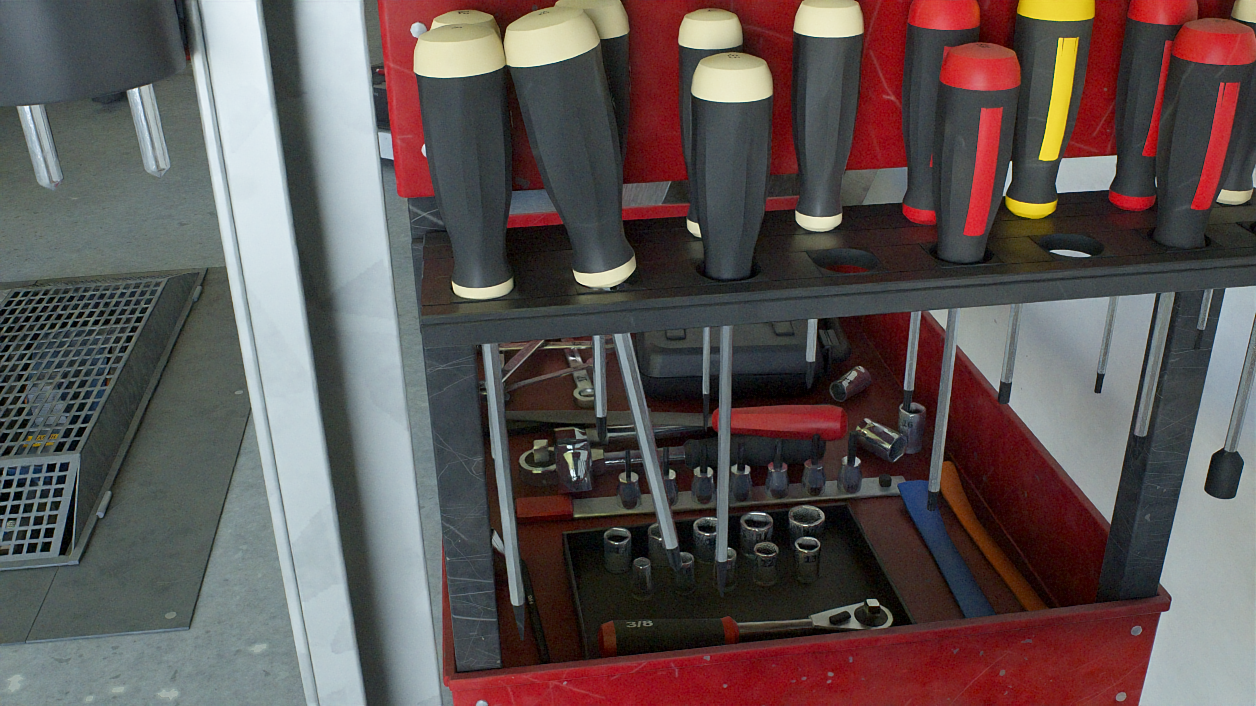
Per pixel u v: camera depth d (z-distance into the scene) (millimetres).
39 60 187
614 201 466
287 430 252
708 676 680
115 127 3869
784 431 973
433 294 480
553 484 990
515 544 539
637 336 1150
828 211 526
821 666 689
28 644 1606
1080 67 510
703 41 483
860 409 1091
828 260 514
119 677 1546
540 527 936
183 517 1866
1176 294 620
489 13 502
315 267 265
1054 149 523
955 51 467
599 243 471
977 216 485
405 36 502
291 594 270
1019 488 889
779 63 528
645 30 514
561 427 1030
